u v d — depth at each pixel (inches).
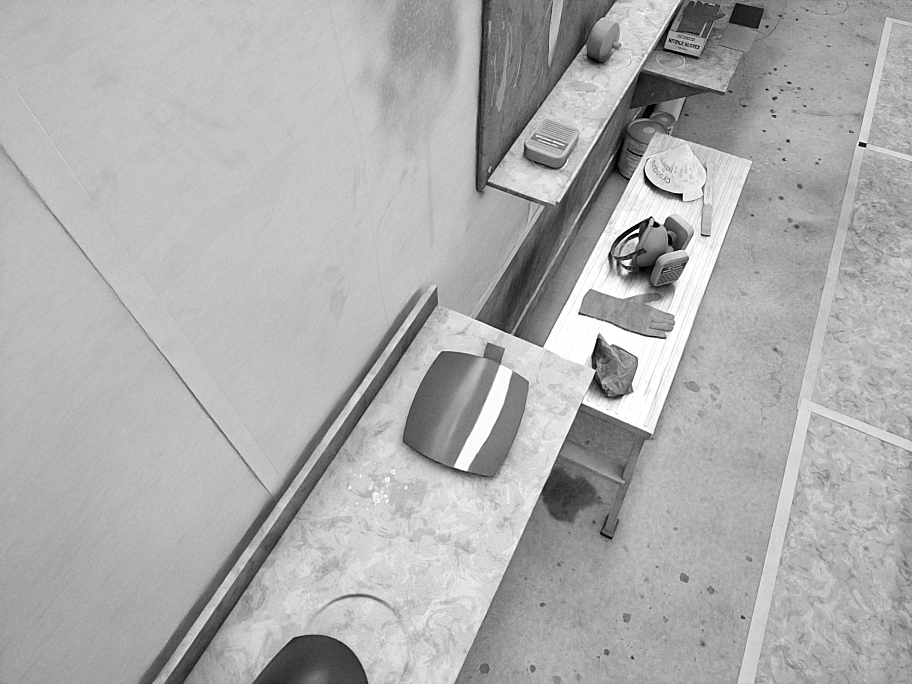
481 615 29.64
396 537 31.69
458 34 29.81
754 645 59.45
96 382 17.50
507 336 38.85
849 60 116.09
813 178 97.36
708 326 80.89
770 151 100.97
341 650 28.26
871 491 68.31
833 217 92.50
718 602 61.67
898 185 96.59
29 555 17.78
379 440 34.75
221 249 20.16
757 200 94.42
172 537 24.31
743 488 68.41
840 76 113.13
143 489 21.41
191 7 15.46
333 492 33.01
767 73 113.44
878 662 58.73
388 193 29.70
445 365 35.67
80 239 15.03
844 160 99.88
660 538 65.21
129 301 17.25
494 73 34.69
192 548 26.06
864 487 68.57
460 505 32.68
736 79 112.28
